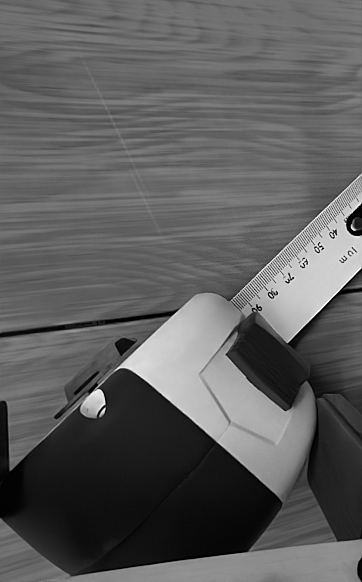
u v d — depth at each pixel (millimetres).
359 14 180
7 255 143
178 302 161
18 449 146
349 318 185
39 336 147
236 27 164
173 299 161
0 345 143
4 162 141
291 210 174
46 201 146
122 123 152
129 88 152
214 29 161
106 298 153
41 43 143
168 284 160
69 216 148
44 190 145
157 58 155
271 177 171
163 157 157
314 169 177
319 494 110
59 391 149
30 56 143
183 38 158
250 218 169
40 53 143
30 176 144
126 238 154
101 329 153
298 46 172
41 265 146
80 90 148
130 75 152
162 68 156
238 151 166
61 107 146
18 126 142
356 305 186
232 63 164
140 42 153
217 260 165
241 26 164
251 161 168
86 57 148
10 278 143
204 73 161
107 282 153
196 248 163
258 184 169
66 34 146
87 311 151
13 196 142
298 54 172
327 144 178
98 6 148
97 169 150
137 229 155
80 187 149
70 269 149
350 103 181
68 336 150
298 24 172
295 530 181
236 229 167
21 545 148
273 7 168
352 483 90
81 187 149
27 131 143
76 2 146
